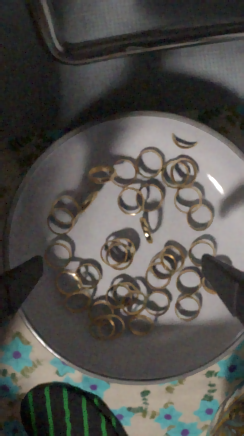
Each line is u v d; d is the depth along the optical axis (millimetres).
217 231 202
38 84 199
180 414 234
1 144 205
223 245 203
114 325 204
